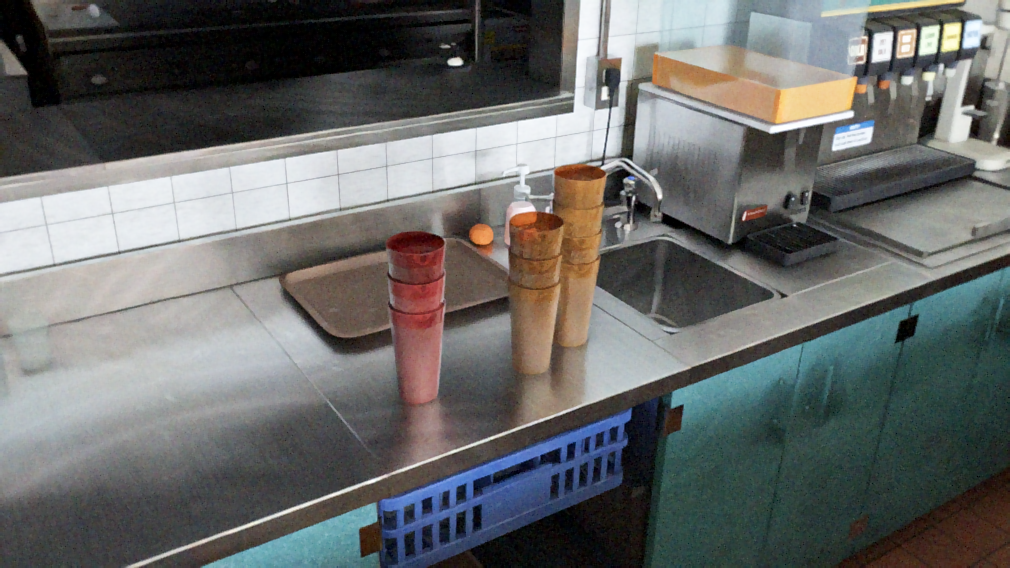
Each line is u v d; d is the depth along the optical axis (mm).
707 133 1955
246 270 1779
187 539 1137
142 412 1382
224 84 3827
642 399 1504
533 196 1903
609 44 2106
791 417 1774
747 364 1696
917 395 2114
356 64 4144
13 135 1665
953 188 2338
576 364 1539
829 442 1973
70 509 1182
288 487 1232
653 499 1723
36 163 1531
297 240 1815
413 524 1451
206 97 1933
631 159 2226
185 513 1180
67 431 1334
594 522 1894
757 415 1779
